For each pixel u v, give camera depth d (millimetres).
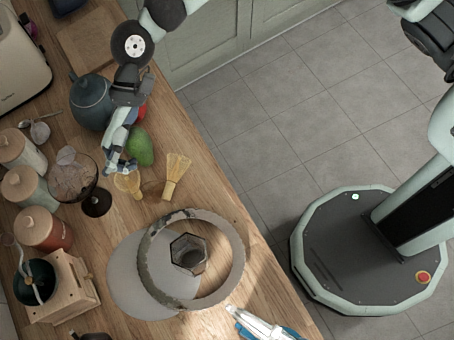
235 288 701
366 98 1633
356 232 1295
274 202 1643
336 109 1660
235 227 756
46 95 983
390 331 1402
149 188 832
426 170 903
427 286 1194
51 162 926
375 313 1231
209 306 706
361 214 1298
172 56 1616
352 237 1295
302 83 1735
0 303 835
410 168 1515
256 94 1789
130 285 790
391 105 1595
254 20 1597
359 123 1617
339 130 1635
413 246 1129
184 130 841
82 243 847
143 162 819
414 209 1025
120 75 532
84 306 778
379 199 1298
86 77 805
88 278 783
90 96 792
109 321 785
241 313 432
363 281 1252
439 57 511
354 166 1581
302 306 686
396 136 1560
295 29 1812
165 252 785
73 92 808
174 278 767
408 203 1035
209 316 730
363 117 1618
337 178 1590
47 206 849
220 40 1640
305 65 1752
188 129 839
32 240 745
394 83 1613
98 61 940
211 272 749
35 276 723
